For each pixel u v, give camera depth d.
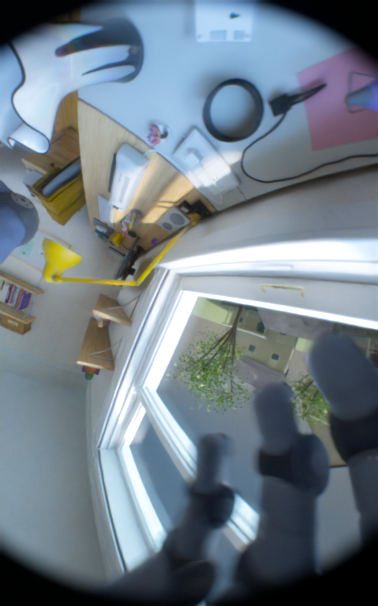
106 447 0.425
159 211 0.532
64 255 0.263
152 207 0.516
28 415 0.485
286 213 0.207
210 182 0.273
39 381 0.878
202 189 0.327
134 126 0.159
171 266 0.505
